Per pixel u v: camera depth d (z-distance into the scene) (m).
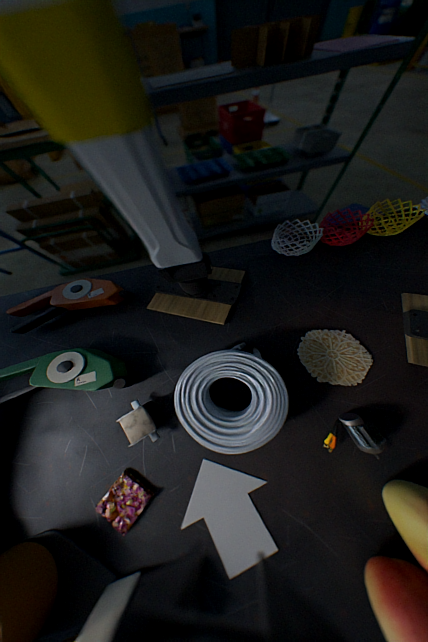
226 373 0.233
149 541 0.200
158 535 0.201
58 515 0.218
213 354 0.241
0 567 0.179
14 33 0.052
